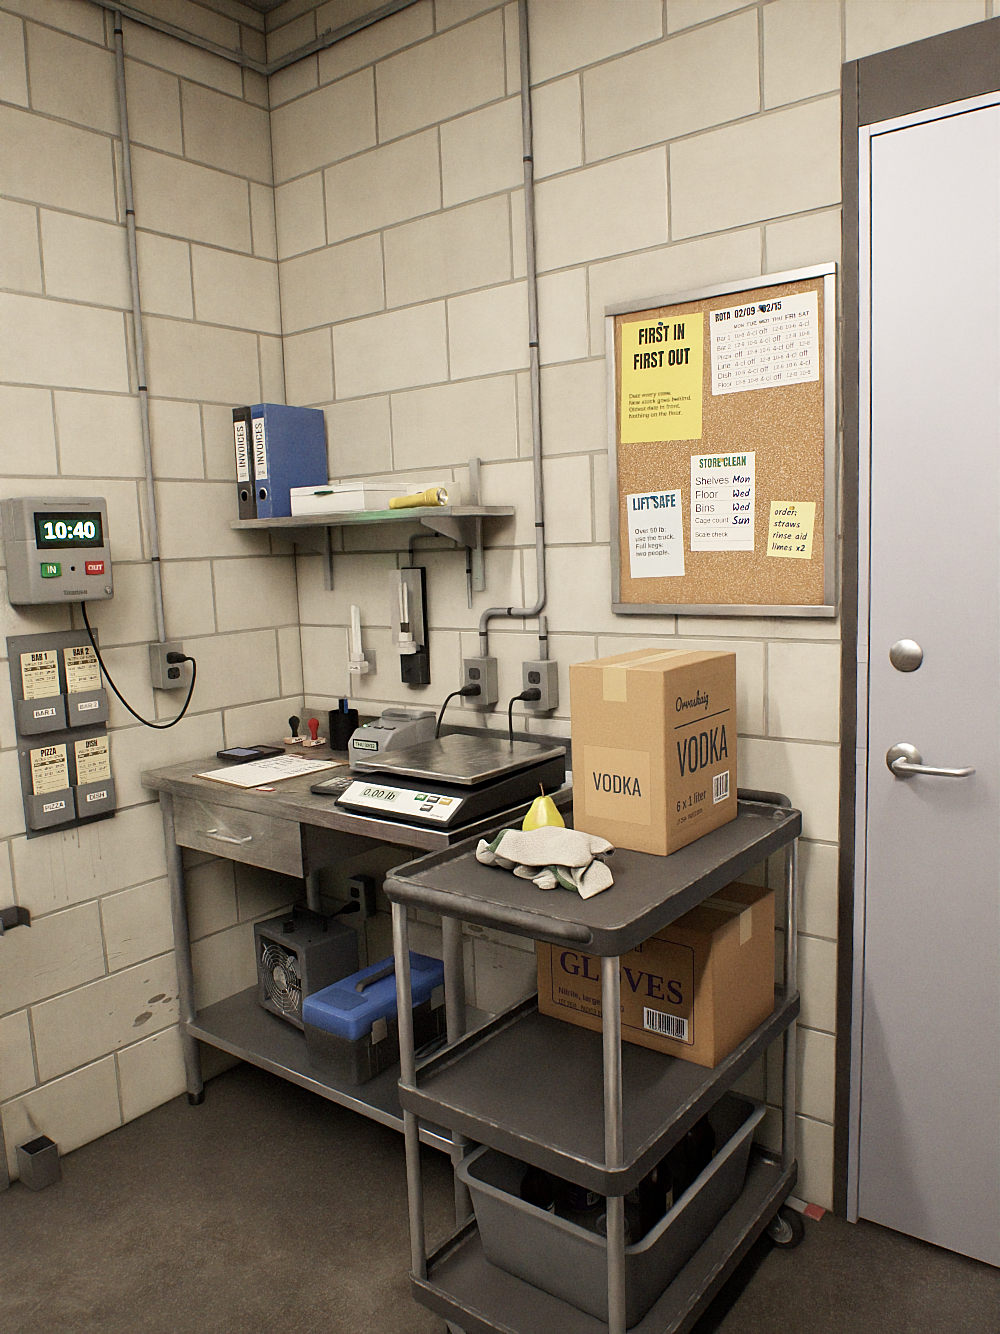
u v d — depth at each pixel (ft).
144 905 8.264
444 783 6.593
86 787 7.692
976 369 5.590
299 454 8.573
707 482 6.663
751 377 6.381
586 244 7.041
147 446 7.993
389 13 7.790
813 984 6.693
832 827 6.477
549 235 7.218
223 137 8.465
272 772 7.875
